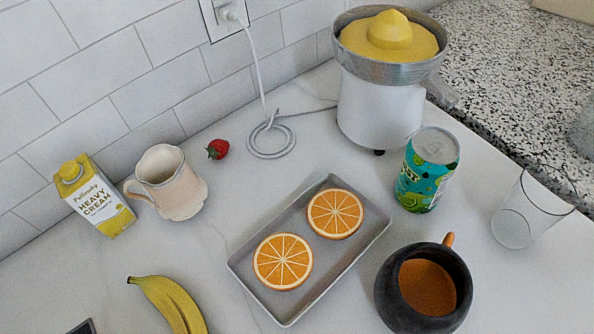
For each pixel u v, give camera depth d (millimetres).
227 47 490
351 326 358
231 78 536
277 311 374
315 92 598
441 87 375
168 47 428
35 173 406
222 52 491
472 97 551
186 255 430
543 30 678
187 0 399
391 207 444
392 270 332
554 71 583
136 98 446
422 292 360
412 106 430
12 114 340
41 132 379
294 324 366
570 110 514
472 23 707
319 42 606
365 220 433
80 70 366
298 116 564
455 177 461
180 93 491
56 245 456
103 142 454
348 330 356
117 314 386
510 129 499
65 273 426
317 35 591
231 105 575
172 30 415
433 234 413
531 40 654
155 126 499
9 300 406
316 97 589
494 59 616
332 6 564
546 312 333
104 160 474
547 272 360
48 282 419
